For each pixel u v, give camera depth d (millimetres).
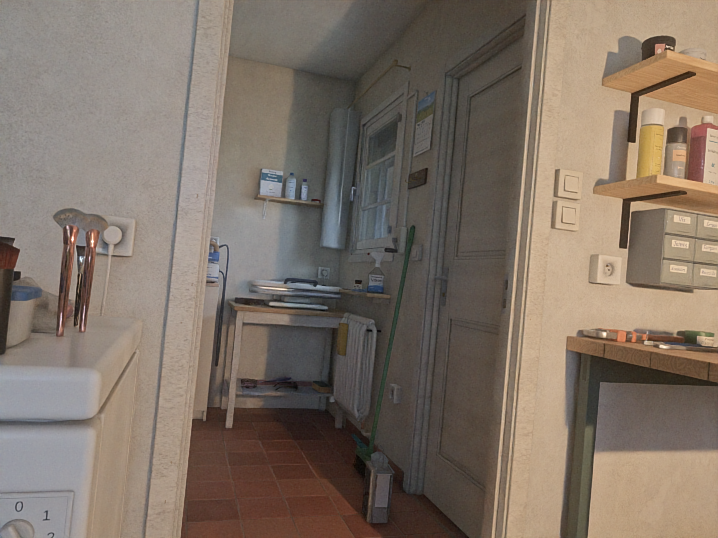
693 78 1499
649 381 1593
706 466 1742
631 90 1621
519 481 1512
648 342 1484
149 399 1225
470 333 2319
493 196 2248
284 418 3744
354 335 3205
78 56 1178
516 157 1619
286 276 4035
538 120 1539
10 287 613
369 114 3746
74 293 1177
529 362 1521
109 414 689
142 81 1218
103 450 663
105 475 713
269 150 3992
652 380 1596
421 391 2599
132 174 1212
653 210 1565
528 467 1521
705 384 1660
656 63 1428
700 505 1735
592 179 1600
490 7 2292
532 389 1524
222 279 3892
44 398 560
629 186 1468
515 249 1558
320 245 3912
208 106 1251
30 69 1150
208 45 1250
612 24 1620
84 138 1182
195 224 1243
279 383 3829
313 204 3930
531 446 1525
